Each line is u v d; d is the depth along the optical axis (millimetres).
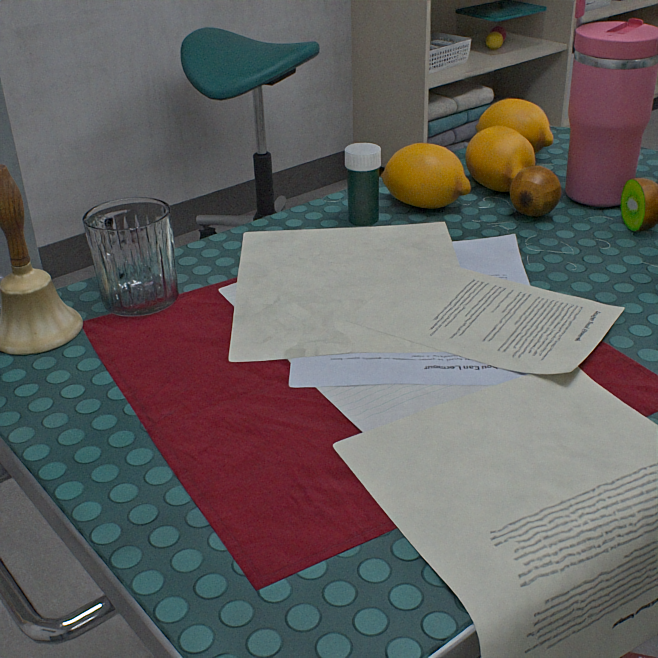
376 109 3050
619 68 911
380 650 497
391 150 3064
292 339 778
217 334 795
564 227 965
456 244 932
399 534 574
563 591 549
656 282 852
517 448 640
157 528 586
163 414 693
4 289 771
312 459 640
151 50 2574
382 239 947
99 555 569
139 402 708
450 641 504
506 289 845
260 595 534
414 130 2938
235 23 2717
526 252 916
